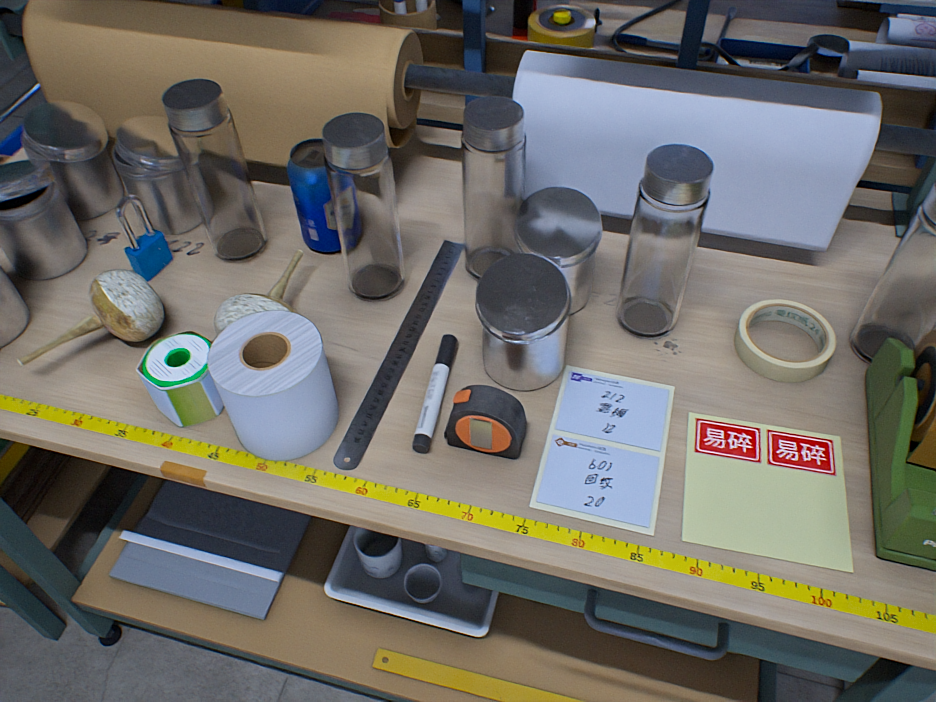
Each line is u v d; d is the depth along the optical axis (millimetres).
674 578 649
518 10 1225
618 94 793
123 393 789
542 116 820
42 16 915
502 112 746
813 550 662
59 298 881
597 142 824
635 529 678
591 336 826
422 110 1137
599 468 718
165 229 937
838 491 698
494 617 1245
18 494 1417
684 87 783
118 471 1677
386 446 741
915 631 616
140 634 1444
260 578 1281
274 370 673
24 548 1151
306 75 859
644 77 793
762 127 769
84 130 912
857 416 751
